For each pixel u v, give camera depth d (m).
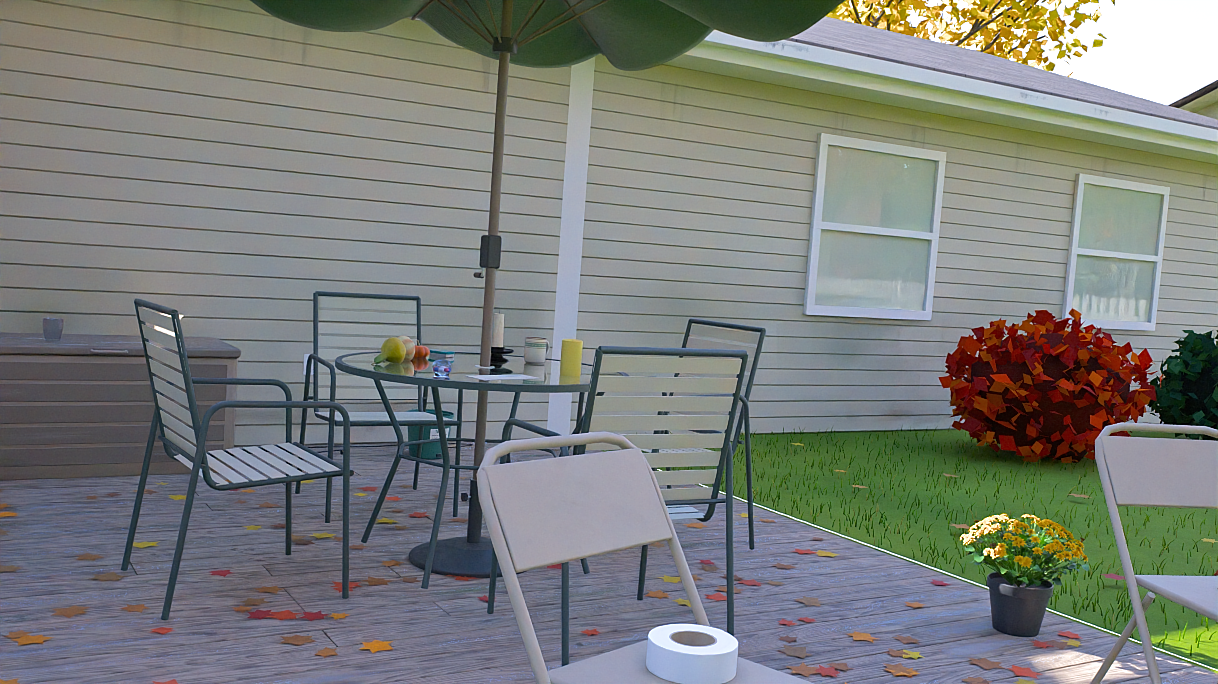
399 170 6.357
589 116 6.945
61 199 5.496
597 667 1.932
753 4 4.011
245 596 3.572
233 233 5.927
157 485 5.016
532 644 1.832
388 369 3.810
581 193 6.969
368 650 3.178
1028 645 3.643
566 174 6.903
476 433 4.125
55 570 3.698
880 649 3.499
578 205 6.967
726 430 3.295
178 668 2.950
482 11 4.578
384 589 3.748
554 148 6.843
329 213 6.177
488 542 4.178
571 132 6.892
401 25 6.281
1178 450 2.974
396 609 3.550
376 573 3.922
